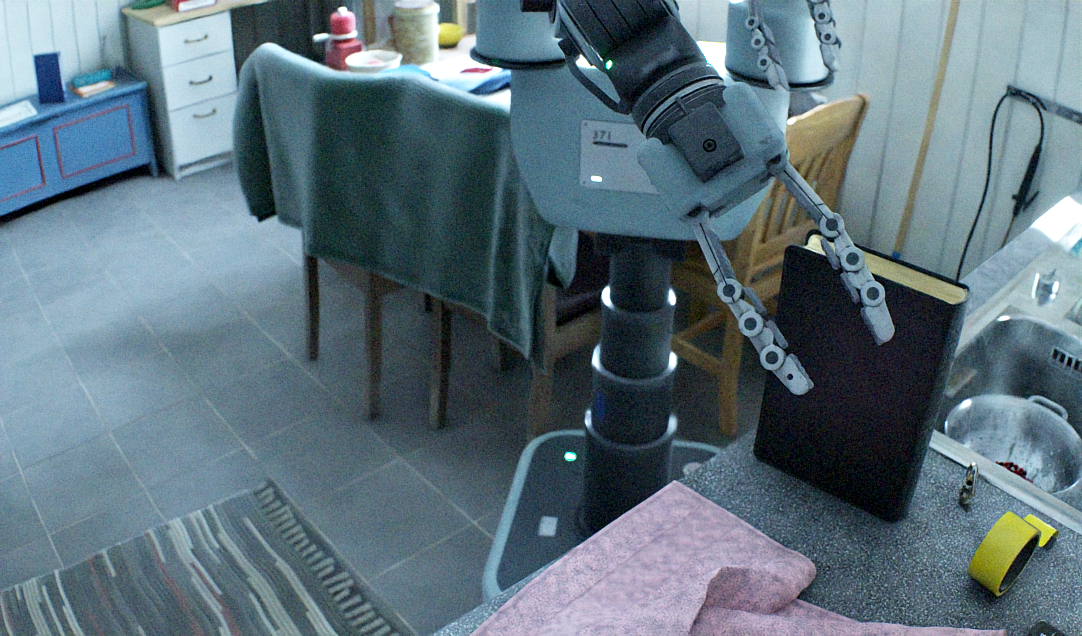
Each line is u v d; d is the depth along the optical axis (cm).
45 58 335.3
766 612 70.4
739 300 55.5
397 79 191.4
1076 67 190.3
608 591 74.5
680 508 83.1
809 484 86.3
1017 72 204.6
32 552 192.0
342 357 268.7
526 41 123.0
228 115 387.3
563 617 71.4
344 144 197.8
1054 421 107.3
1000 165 218.1
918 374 73.6
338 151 199.2
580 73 60.0
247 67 221.4
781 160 55.1
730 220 132.8
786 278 79.1
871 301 52.7
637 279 145.3
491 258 191.3
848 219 262.2
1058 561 75.4
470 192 184.8
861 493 82.4
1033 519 77.6
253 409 246.0
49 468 219.2
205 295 298.5
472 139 177.9
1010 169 215.8
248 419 242.1
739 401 253.0
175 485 217.7
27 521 201.0
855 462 81.5
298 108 202.5
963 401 110.1
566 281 186.6
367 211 204.0
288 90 204.2
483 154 178.5
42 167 344.5
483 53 127.0
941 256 242.0
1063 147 201.3
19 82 355.0
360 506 215.0
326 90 192.7
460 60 275.6
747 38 119.0
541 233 171.6
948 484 85.8
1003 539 70.1
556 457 194.8
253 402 248.7
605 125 127.2
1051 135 202.9
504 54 124.5
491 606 73.4
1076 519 79.6
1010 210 219.8
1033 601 71.5
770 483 86.6
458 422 243.7
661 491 85.1
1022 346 115.2
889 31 229.1
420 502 216.9
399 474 225.3
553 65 124.5
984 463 88.0
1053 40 192.7
